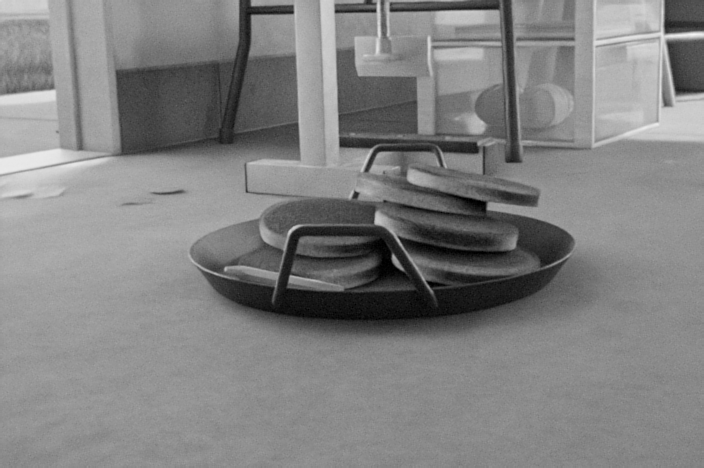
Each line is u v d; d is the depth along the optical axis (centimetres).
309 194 162.1
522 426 75.0
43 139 241.3
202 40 230.0
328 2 157.4
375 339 94.9
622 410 77.3
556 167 182.3
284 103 253.9
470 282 106.4
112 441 74.7
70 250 132.6
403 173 181.1
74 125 215.5
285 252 94.2
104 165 200.4
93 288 114.7
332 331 97.5
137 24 214.5
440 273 106.9
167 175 186.8
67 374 88.4
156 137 221.1
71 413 80.0
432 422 76.2
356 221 120.4
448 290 98.1
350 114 271.8
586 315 99.8
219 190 170.6
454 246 108.8
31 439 75.5
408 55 177.6
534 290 106.1
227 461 70.9
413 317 100.0
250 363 89.7
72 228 145.5
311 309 100.4
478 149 174.5
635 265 117.1
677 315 99.0
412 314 99.7
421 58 176.6
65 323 102.5
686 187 160.8
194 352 92.9
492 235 110.5
